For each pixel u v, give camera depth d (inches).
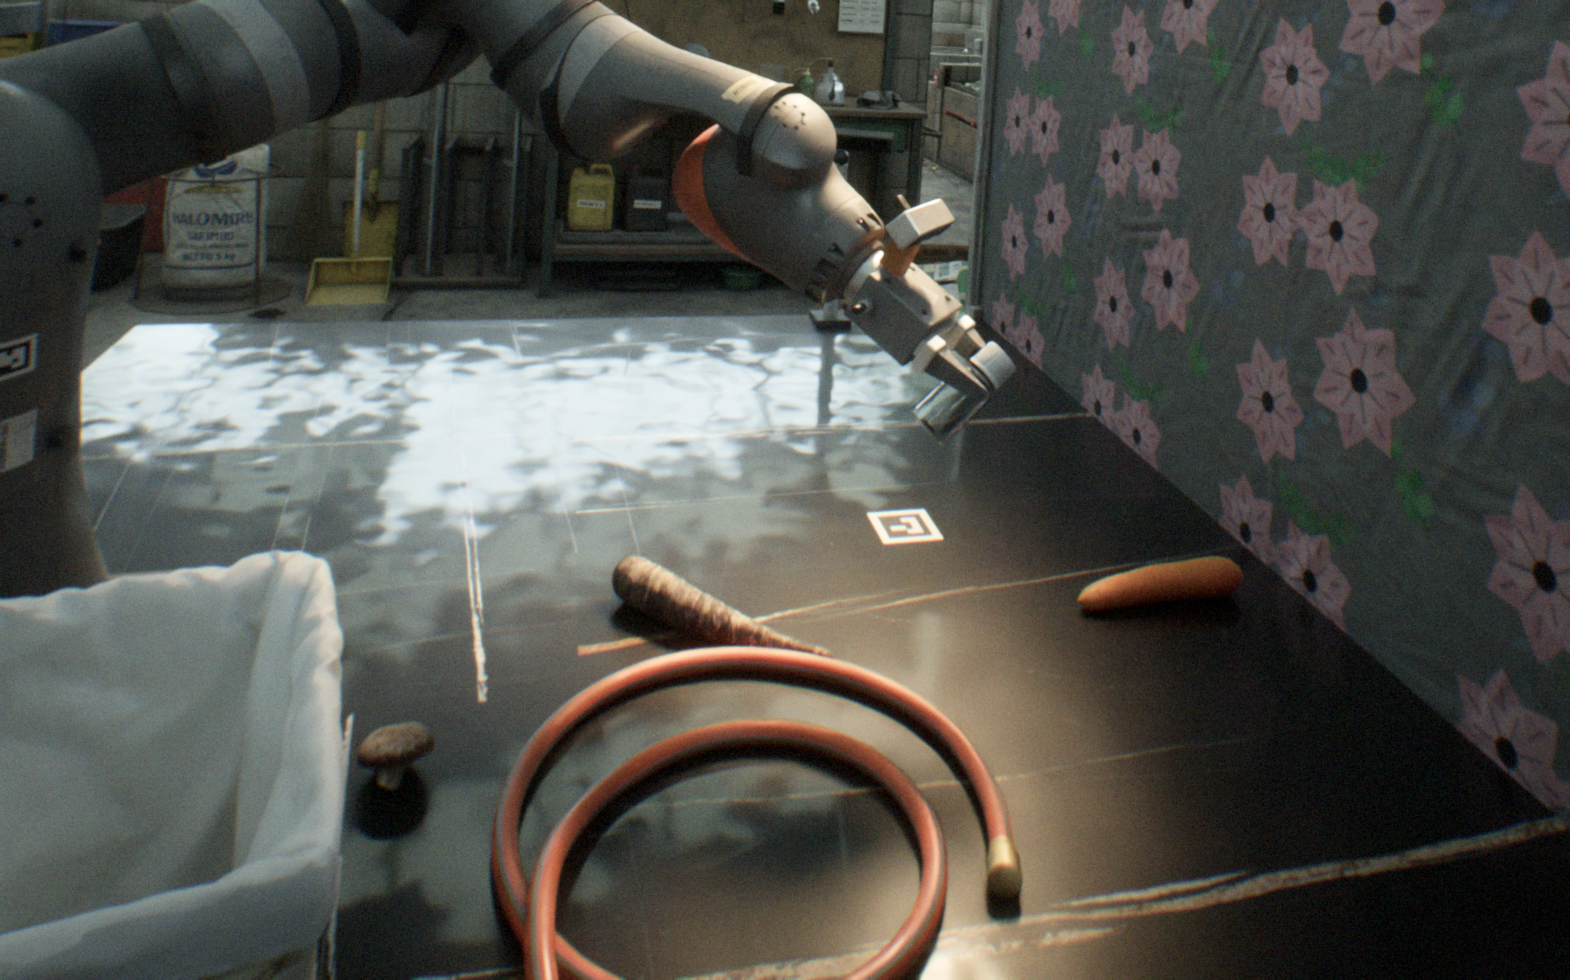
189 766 24.68
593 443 52.50
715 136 40.38
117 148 35.85
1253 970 26.36
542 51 40.88
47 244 30.62
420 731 30.51
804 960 25.77
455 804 29.72
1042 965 26.09
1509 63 35.45
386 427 52.67
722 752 32.41
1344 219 42.34
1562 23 33.67
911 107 198.42
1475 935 27.83
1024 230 70.63
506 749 31.91
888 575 42.69
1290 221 45.40
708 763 31.92
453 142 184.93
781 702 34.82
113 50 35.46
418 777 30.59
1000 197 74.71
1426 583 37.43
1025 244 70.35
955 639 38.82
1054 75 67.76
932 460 53.25
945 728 33.28
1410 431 38.51
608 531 44.50
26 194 30.26
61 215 31.01
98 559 34.49
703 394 59.48
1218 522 48.90
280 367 59.13
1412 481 38.29
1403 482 38.68
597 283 182.30
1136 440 55.96
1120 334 58.14
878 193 211.98
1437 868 29.93
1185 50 53.78
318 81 38.53
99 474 46.23
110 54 35.38
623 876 27.77
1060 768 32.75
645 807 30.09
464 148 192.36
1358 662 39.15
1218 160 50.56
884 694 34.96
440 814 29.34
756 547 44.07
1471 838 31.12
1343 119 42.73
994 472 52.41
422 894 26.82
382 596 38.98
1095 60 62.71
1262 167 47.40
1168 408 53.30
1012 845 28.63
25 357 30.74
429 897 26.75
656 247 181.46
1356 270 41.54
